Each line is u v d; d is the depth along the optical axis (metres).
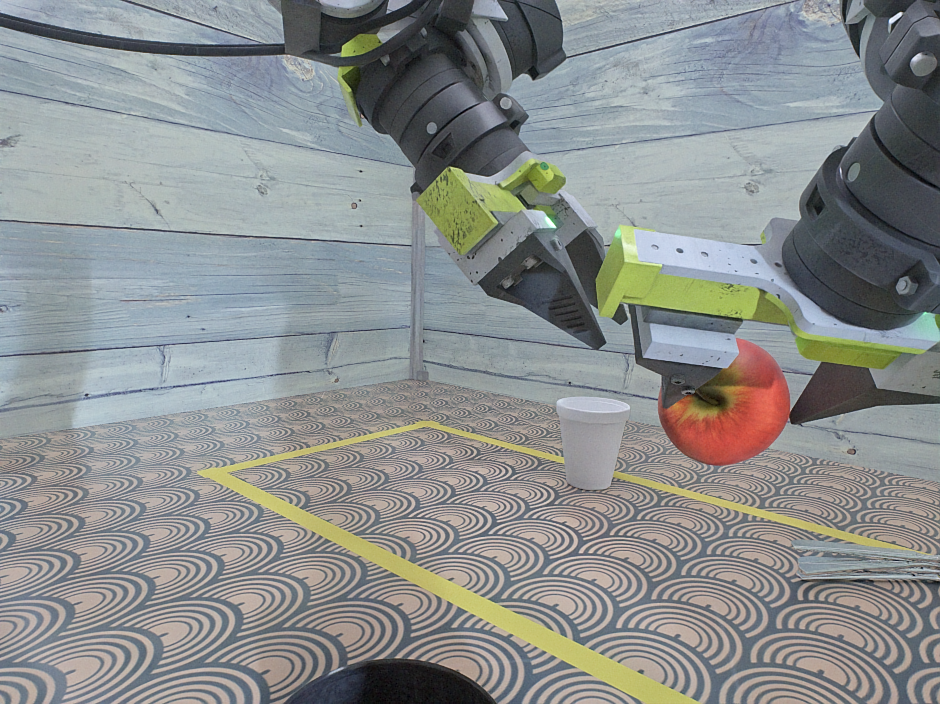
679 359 0.263
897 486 0.700
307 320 1.098
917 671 0.368
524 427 0.917
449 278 1.221
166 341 0.922
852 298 0.223
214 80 0.933
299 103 1.040
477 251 0.286
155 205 0.890
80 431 0.829
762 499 0.647
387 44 0.320
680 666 0.367
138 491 0.620
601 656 0.374
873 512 0.619
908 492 0.681
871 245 0.204
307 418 0.934
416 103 0.336
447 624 0.403
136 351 0.893
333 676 0.229
